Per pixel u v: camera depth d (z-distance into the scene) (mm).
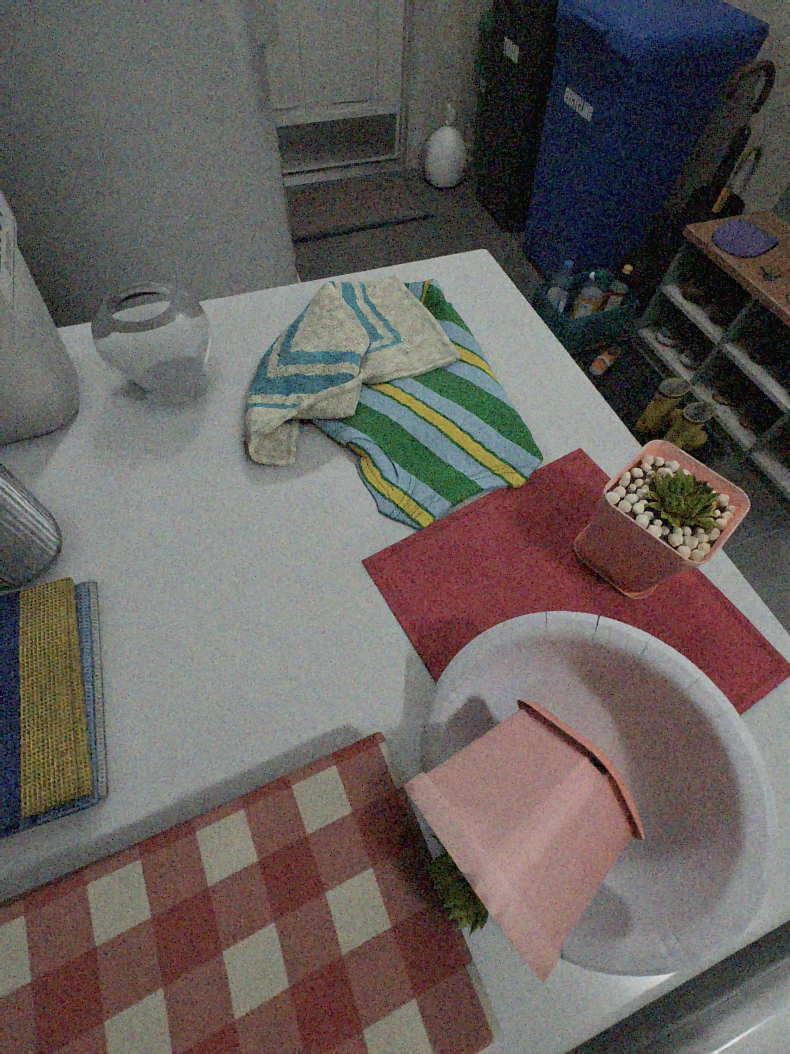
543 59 1818
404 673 353
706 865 244
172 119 661
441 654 360
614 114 1581
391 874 263
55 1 532
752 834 228
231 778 315
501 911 198
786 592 1490
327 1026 231
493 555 403
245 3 679
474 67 2433
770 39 1590
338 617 372
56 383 422
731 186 1775
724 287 1735
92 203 695
